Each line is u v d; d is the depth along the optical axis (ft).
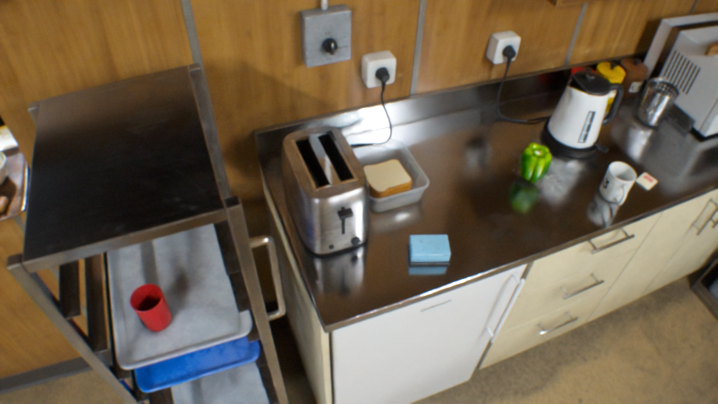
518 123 5.128
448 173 4.592
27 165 4.203
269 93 4.302
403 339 4.378
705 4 5.543
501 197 4.400
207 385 4.935
